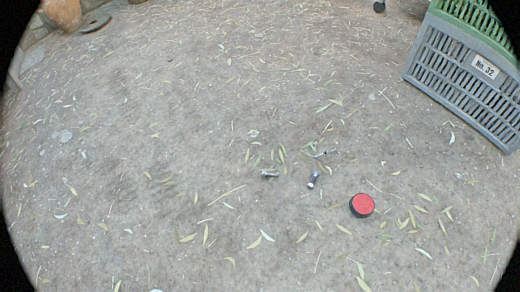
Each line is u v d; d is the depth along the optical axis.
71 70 1.238
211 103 0.966
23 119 1.054
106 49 1.315
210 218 0.699
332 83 0.974
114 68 1.186
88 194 0.776
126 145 0.884
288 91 0.967
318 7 1.352
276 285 0.586
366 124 0.841
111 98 1.050
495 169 0.695
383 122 0.840
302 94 0.951
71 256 0.657
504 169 0.690
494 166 0.701
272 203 0.710
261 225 0.676
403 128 0.819
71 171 0.838
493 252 0.559
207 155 0.827
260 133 0.861
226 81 1.034
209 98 0.984
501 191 0.652
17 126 1.031
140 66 1.165
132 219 0.714
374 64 1.022
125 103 1.018
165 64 1.150
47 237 0.695
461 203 0.650
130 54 1.245
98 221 0.718
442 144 0.768
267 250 0.637
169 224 0.698
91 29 1.453
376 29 1.179
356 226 0.651
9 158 0.915
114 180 0.800
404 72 0.923
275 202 0.711
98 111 1.010
